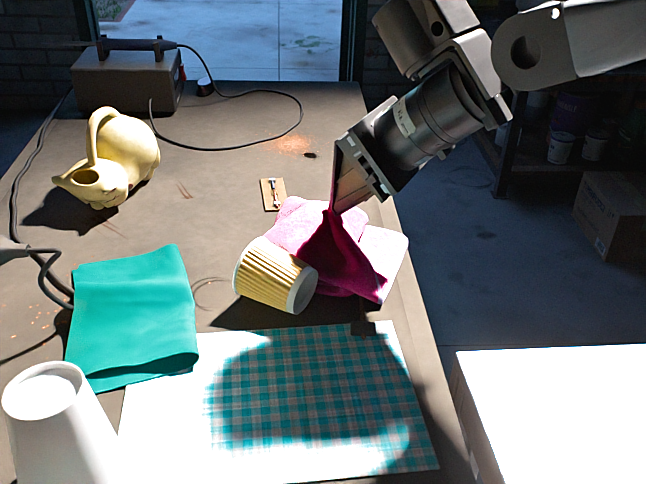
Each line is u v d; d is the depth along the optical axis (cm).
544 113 288.3
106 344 56.5
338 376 54.3
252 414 50.7
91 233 71.6
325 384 53.5
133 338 57.1
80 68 94.2
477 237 229.4
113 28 426.6
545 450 56.5
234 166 86.1
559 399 61.5
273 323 60.0
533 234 232.2
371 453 47.9
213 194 79.6
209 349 56.6
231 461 47.0
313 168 86.3
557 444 57.1
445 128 54.3
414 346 58.0
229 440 48.5
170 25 437.1
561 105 271.9
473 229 233.7
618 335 188.1
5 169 260.0
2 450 47.5
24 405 40.1
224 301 62.4
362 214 70.5
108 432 43.5
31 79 302.0
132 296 60.5
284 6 489.4
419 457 47.8
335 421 50.3
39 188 79.5
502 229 234.3
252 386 53.1
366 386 53.5
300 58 388.7
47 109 310.7
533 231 233.9
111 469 43.6
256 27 440.3
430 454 48.1
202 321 59.9
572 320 193.0
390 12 52.9
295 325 59.9
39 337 57.5
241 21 451.3
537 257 220.1
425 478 46.5
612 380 63.8
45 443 39.3
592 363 65.7
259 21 452.9
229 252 69.4
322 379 54.0
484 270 212.8
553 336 186.7
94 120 71.3
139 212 75.6
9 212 74.6
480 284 206.3
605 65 43.6
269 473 46.2
